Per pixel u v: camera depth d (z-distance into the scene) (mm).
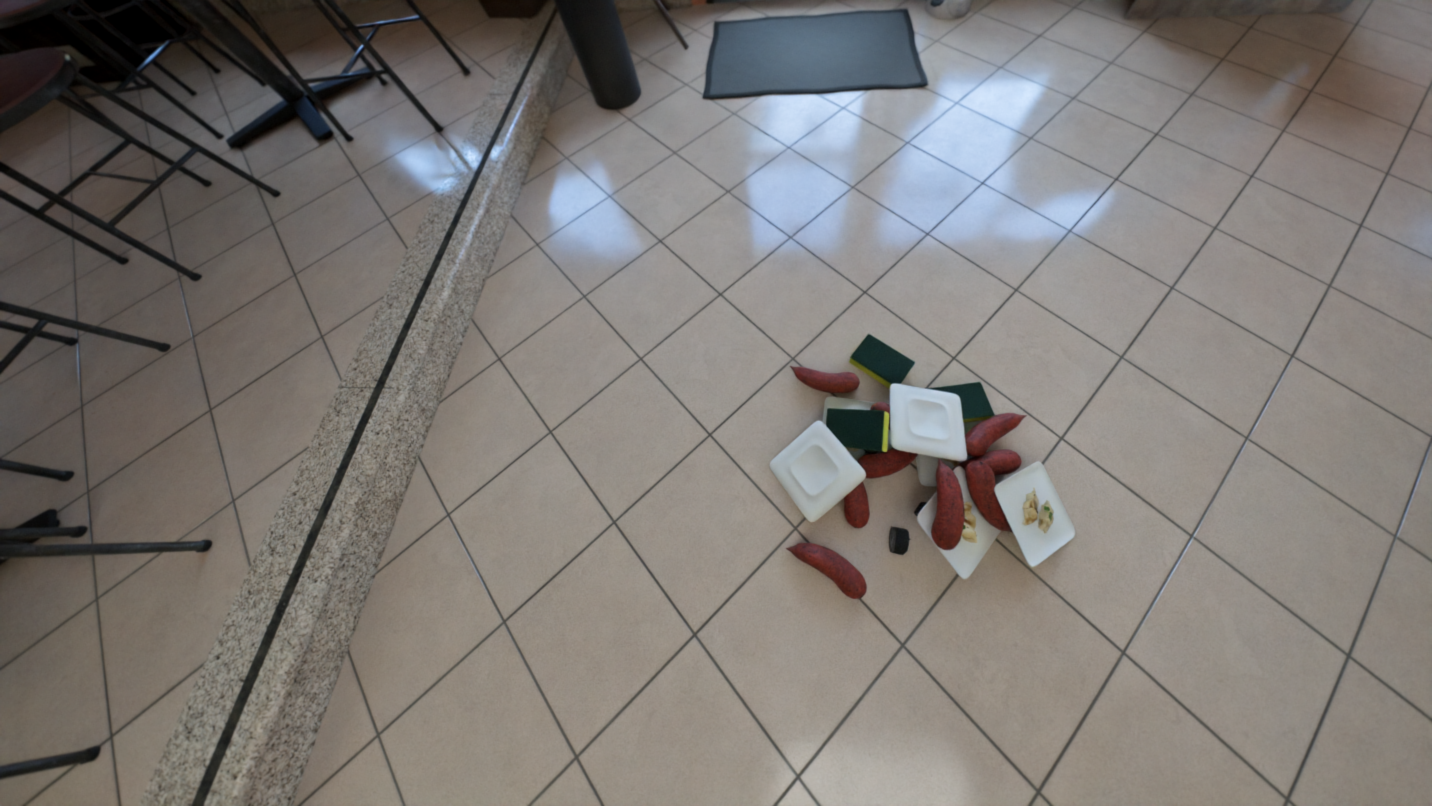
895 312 1121
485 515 965
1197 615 766
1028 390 993
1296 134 1296
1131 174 1274
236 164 1456
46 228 1390
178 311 1153
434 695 811
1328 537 801
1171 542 824
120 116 1699
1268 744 674
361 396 977
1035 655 762
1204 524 833
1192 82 1446
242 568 817
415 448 1033
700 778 724
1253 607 762
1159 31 1596
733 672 791
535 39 1669
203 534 855
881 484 925
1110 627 771
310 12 1988
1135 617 774
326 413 964
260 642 753
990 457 873
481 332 1204
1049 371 1010
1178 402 949
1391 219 1123
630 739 757
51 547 655
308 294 1140
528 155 1508
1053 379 1000
